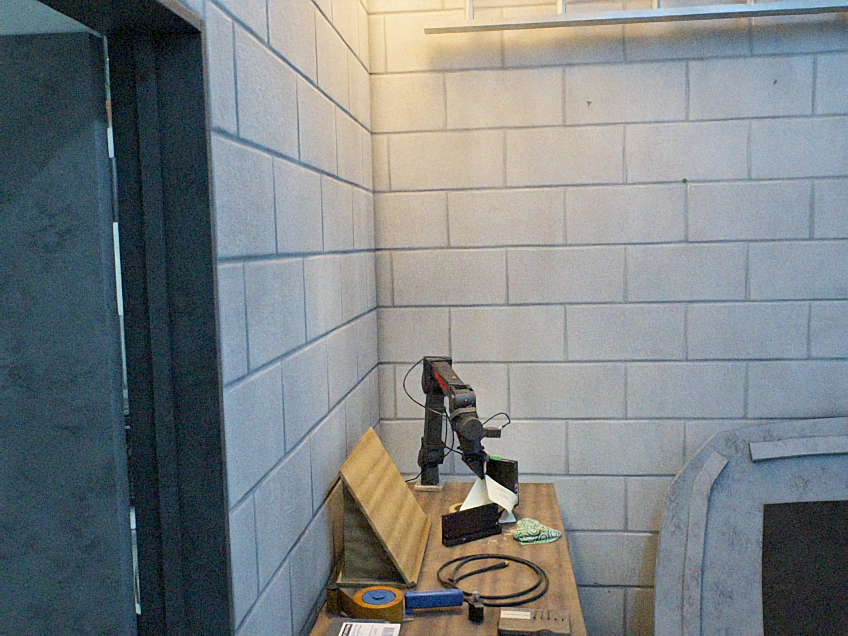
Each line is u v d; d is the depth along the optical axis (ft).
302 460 5.590
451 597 5.686
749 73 8.405
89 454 3.895
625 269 8.740
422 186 8.882
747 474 8.509
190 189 3.880
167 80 3.842
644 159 8.602
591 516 9.026
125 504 4.000
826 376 8.612
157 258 3.890
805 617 8.254
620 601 9.083
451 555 6.741
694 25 8.420
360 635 4.901
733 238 8.579
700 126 8.510
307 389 5.773
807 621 8.246
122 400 3.988
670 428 8.840
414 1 8.705
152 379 3.992
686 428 8.823
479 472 7.565
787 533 8.406
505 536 7.146
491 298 8.917
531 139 8.709
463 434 7.222
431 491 8.497
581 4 8.527
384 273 9.021
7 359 3.880
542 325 8.885
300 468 5.532
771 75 8.384
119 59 3.858
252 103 4.580
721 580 8.370
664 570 8.388
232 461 4.148
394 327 9.065
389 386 9.134
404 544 6.491
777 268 8.560
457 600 5.692
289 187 5.363
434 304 8.991
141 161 3.853
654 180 8.611
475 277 8.914
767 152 8.462
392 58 8.787
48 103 3.749
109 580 3.949
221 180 4.052
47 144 3.767
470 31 8.493
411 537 6.764
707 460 8.493
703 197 8.572
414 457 9.183
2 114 3.769
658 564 8.395
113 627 3.971
